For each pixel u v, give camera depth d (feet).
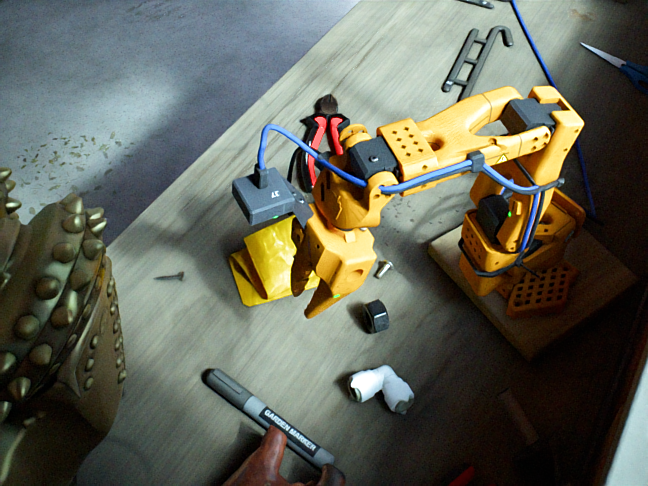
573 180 3.196
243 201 2.015
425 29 3.873
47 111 7.397
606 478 1.520
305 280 2.348
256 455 2.198
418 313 2.704
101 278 1.543
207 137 7.270
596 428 3.188
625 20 4.026
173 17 8.550
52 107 7.439
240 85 7.814
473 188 2.495
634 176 3.232
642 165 3.281
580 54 3.800
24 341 1.385
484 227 2.465
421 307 2.722
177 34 8.341
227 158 3.175
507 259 2.466
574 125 2.173
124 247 2.833
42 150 7.037
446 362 2.576
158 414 2.396
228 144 3.231
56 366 1.450
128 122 7.352
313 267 2.156
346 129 2.120
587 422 2.455
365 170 2.015
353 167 2.093
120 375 1.773
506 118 2.223
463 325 2.680
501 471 2.330
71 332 1.444
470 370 2.561
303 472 2.296
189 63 8.012
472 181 3.161
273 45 8.300
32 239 1.509
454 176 2.100
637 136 3.406
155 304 2.671
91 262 1.496
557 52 3.801
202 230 2.907
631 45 3.876
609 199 3.133
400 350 2.598
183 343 2.572
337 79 3.564
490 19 3.965
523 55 3.769
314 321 2.659
